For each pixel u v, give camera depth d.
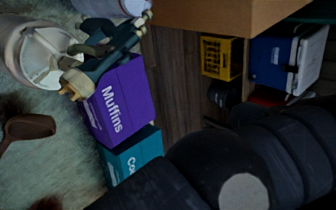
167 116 2.126
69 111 0.558
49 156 0.558
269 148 0.065
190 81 2.197
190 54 2.096
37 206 0.575
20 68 0.330
